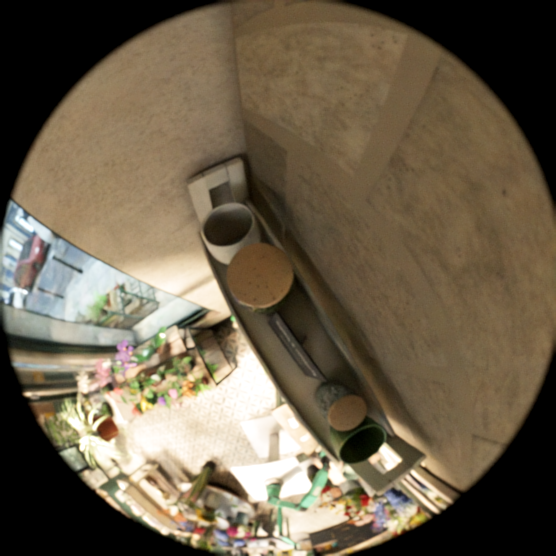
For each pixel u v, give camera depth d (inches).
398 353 7.76
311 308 14.82
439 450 4.25
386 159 3.69
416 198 3.50
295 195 10.24
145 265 17.69
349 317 12.28
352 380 12.81
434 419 5.24
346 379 12.86
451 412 3.85
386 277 6.59
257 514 31.04
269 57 3.16
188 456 48.05
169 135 7.66
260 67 4.03
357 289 9.35
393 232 5.15
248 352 70.06
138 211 11.39
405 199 3.89
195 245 21.23
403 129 2.51
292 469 28.77
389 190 4.25
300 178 8.58
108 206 8.51
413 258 4.78
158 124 6.32
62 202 4.27
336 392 10.80
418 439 7.35
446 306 3.91
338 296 12.49
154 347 33.27
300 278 13.98
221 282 15.34
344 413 8.24
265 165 11.46
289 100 4.92
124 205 9.76
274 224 17.35
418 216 3.76
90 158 4.30
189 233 18.61
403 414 9.28
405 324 6.47
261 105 6.62
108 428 10.23
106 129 3.71
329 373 13.07
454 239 2.90
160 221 14.24
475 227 2.12
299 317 14.56
